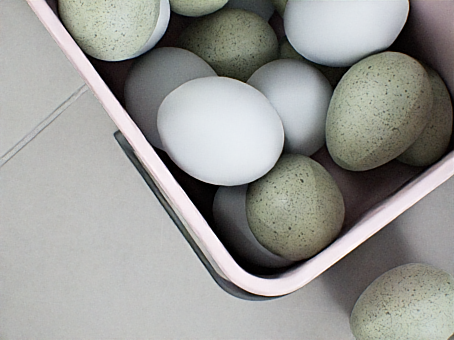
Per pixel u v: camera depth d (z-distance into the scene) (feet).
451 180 2.422
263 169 1.951
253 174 1.949
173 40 2.476
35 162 2.458
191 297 2.406
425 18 2.091
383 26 2.025
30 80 2.483
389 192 2.393
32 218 2.441
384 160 2.036
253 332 2.391
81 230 2.434
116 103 1.830
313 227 1.940
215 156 1.913
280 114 2.059
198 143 1.914
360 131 1.992
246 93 1.939
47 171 2.454
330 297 2.396
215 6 2.159
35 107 2.475
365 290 2.299
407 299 2.199
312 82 2.098
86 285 2.417
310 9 2.040
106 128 2.463
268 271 2.385
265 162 1.938
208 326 2.396
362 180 2.420
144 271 2.417
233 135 1.899
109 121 2.465
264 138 1.917
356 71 2.026
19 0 2.510
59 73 2.483
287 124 2.055
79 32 1.901
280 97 2.067
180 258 2.418
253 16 2.251
